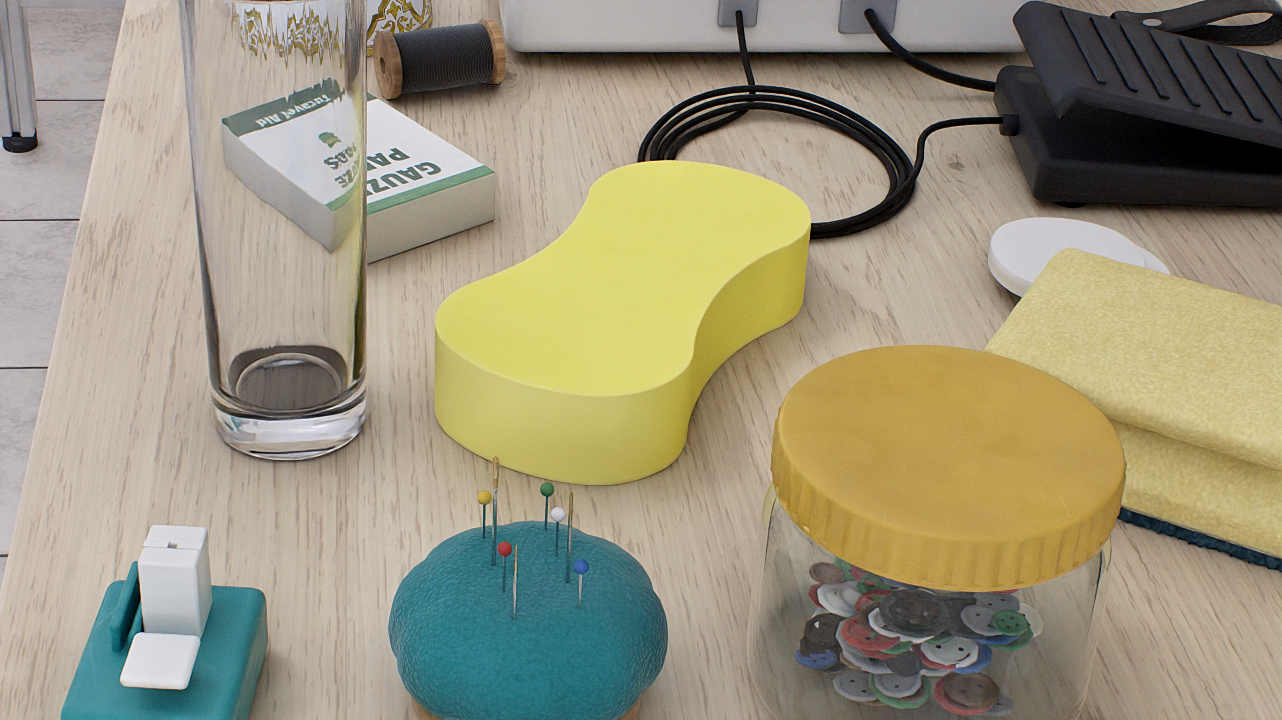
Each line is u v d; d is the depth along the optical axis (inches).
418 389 29.59
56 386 29.19
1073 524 22.04
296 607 25.50
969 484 22.54
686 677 24.80
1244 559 27.27
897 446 23.07
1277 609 26.44
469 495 27.57
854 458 22.83
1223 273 33.52
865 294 32.41
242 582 25.85
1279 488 26.85
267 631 24.52
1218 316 28.25
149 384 29.35
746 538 27.10
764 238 30.83
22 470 77.35
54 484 27.31
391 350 30.39
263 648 24.31
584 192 34.70
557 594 23.11
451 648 22.66
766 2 38.32
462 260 32.64
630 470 27.89
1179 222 34.88
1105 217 34.90
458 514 27.22
